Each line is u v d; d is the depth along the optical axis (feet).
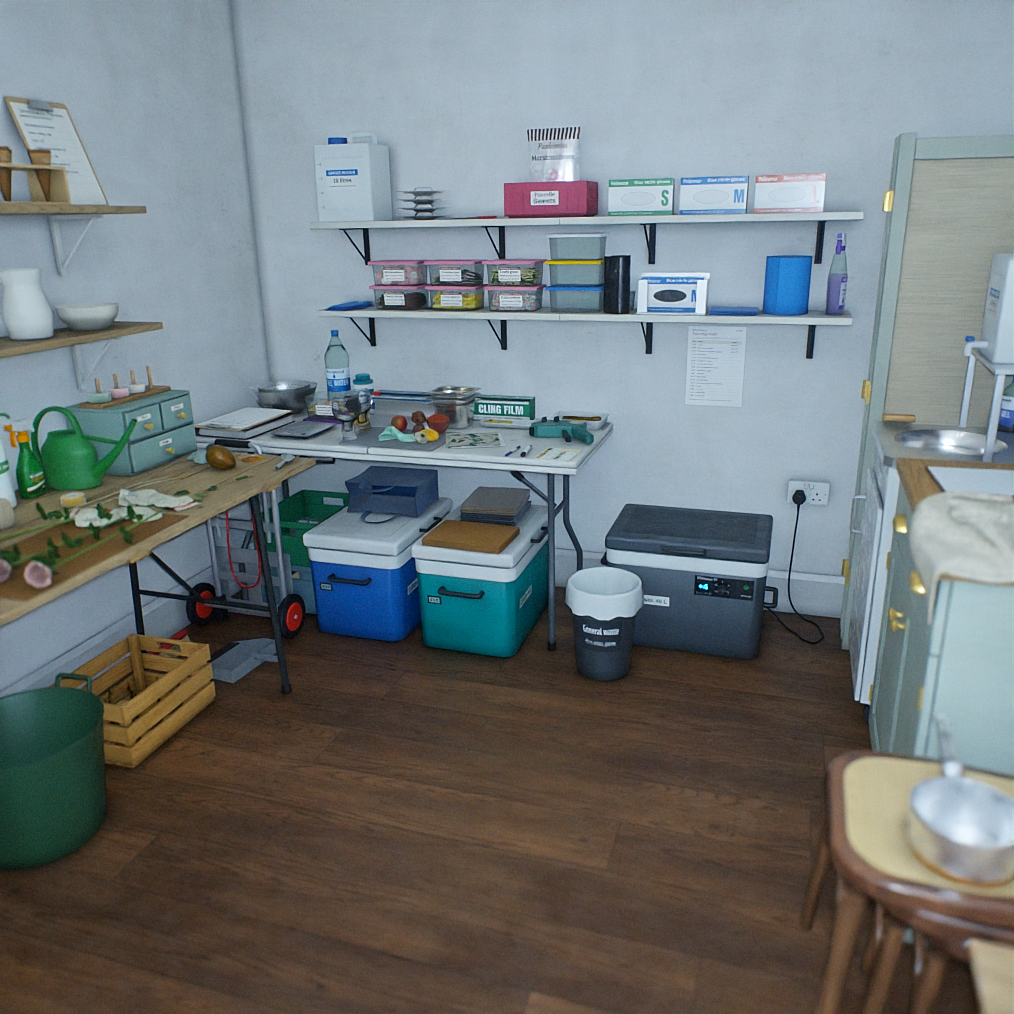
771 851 7.055
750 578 9.744
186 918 6.493
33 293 7.948
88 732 7.747
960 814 4.687
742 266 10.207
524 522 10.787
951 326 8.969
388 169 11.052
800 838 7.195
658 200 9.718
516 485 11.978
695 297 9.969
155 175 10.108
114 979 5.980
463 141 10.769
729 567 9.771
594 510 11.732
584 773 8.091
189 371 10.959
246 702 9.403
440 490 12.371
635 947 6.156
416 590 10.945
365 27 10.716
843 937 4.456
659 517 10.671
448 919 6.435
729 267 10.255
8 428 7.920
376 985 5.892
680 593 10.068
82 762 7.052
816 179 9.210
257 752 8.511
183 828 7.461
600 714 9.043
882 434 8.602
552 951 6.137
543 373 11.365
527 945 6.192
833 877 6.767
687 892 6.646
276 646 9.412
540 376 11.390
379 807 7.678
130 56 9.592
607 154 10.293
